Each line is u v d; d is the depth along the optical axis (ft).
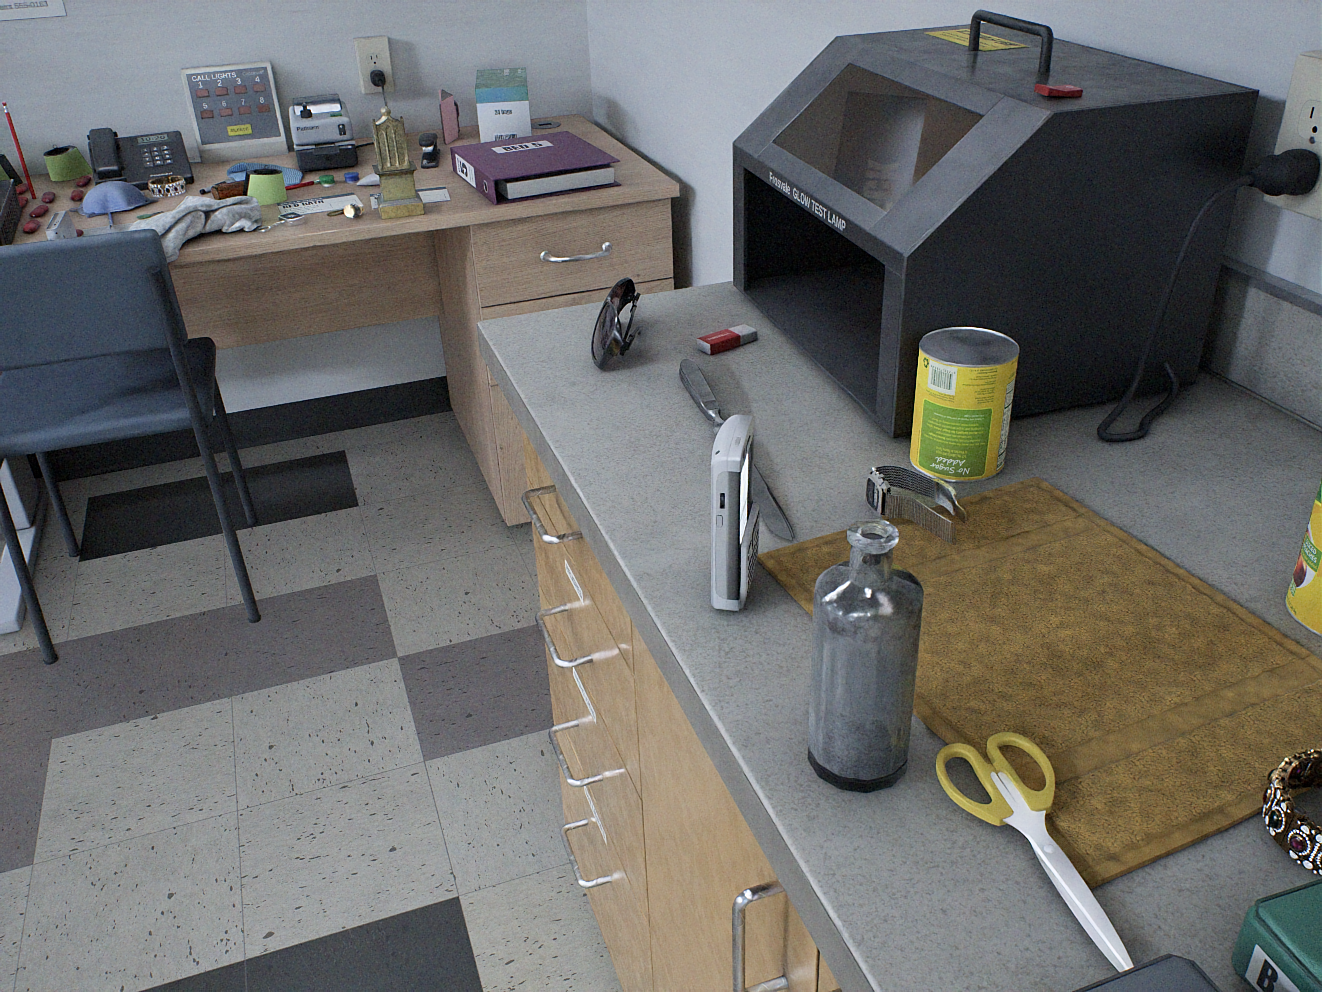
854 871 1.911
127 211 7.351
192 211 6.746
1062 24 3.923
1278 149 3.038
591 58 9.186
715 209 7.306
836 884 1.889
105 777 6.378
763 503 2.914
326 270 8.768
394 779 6.287
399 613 7.618
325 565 8.147
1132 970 1.577
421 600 7.737
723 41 6.654
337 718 6.736
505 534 8.421
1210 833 1.944
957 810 2.019
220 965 5.290
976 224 2.924
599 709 3.955
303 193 7.575
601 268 7.619
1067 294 3.112
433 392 10.119
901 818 2.008
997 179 2.879
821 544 2.740
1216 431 3.193
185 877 5.745
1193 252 3.167
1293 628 2.427
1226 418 3.257
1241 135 3.027
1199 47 3.387
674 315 4.077
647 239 7.633
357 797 6.180
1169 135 2.963
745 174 3.947
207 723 6.738
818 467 3.094
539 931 5.392
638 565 2.717
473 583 7.890
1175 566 2.614
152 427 6.932
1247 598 2.523
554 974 5.187
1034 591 2.548
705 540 2.801
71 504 9.023
